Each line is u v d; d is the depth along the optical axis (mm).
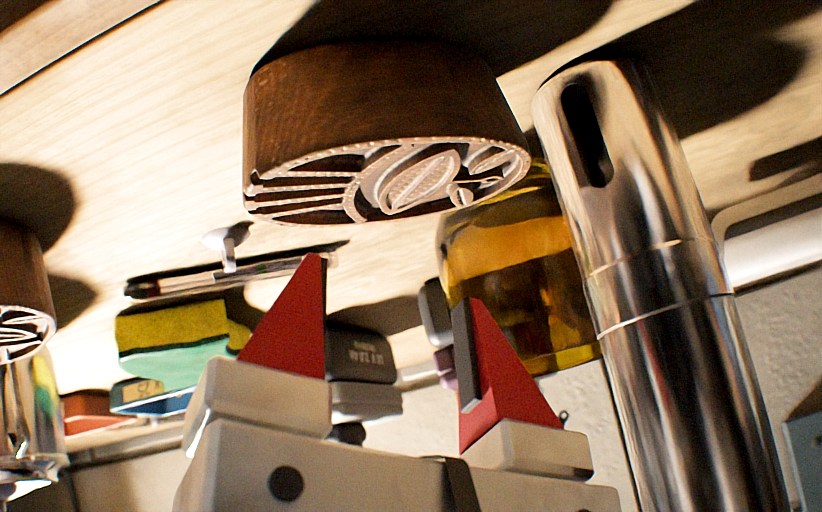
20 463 327
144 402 538
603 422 700
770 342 658
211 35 182
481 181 223
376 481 124
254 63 200
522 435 155
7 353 288
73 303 355
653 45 235
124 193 255
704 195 418
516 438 154
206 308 394
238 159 253
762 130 333
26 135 202
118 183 247
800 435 615
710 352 203
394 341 628
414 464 130
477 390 169
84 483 900
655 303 210
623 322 217
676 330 207
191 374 459
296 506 115
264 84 195
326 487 119
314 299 161
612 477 686
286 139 185
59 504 909
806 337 646
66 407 551
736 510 190
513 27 210
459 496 126
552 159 244
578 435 163
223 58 194
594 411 705
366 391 518
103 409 572
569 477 157
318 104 186
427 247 397
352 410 490
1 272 234
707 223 223
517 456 151
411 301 505
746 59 256
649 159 221
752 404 201
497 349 177
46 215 255
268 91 194
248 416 130
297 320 154
